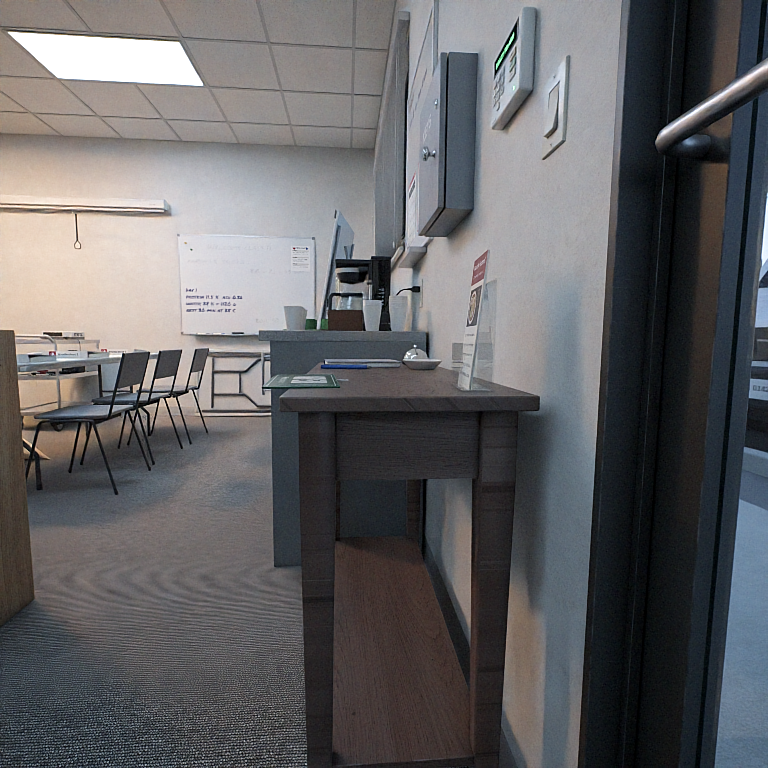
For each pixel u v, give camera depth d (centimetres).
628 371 52.0
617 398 52.3
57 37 311.8
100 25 300.7
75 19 295.2
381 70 348.5
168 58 334.3
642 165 49.7
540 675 71.2
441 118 105.8
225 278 492.1
